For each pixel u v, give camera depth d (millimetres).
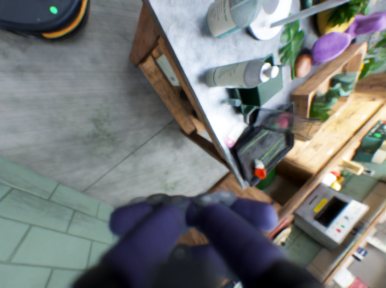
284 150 718
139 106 1138
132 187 1415
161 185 1589
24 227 719
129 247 56
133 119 1156
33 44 754
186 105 1101
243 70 250
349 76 623
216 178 2038
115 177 1285
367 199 1550
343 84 643
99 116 1033
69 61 845
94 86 949
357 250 1252
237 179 673
